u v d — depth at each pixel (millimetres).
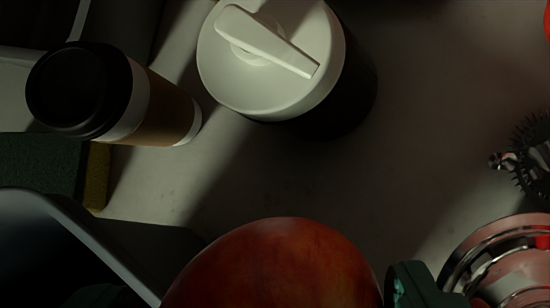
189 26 394
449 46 364
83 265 287
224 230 356
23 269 259
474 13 367
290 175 359
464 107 354
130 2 359
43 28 407
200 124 372
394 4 376
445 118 354
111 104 273
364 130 359
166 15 399
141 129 305
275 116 277
